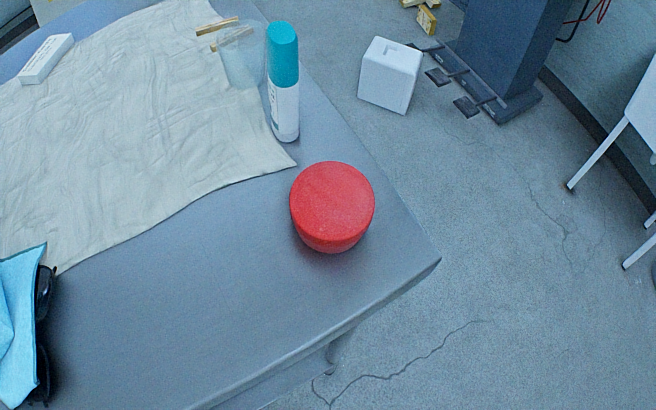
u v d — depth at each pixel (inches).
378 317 46.16
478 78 67.12
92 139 14.91
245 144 15.14
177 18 20.44
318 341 11.32
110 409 9.13
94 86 16.92
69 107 16.04
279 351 10.96
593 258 52.16
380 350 43.85
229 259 12.48
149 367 10.16
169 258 12.28
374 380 41.77
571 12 61.21
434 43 79.60
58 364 9.50
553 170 61.95
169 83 17.05
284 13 82.00
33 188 13.19
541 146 65.02
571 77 68.80
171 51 18.52
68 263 11.57
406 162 59.88
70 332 10.24
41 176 13.58
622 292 48.64
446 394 40.92
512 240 53.31
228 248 12.70
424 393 41.00
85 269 11.62
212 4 21.42
